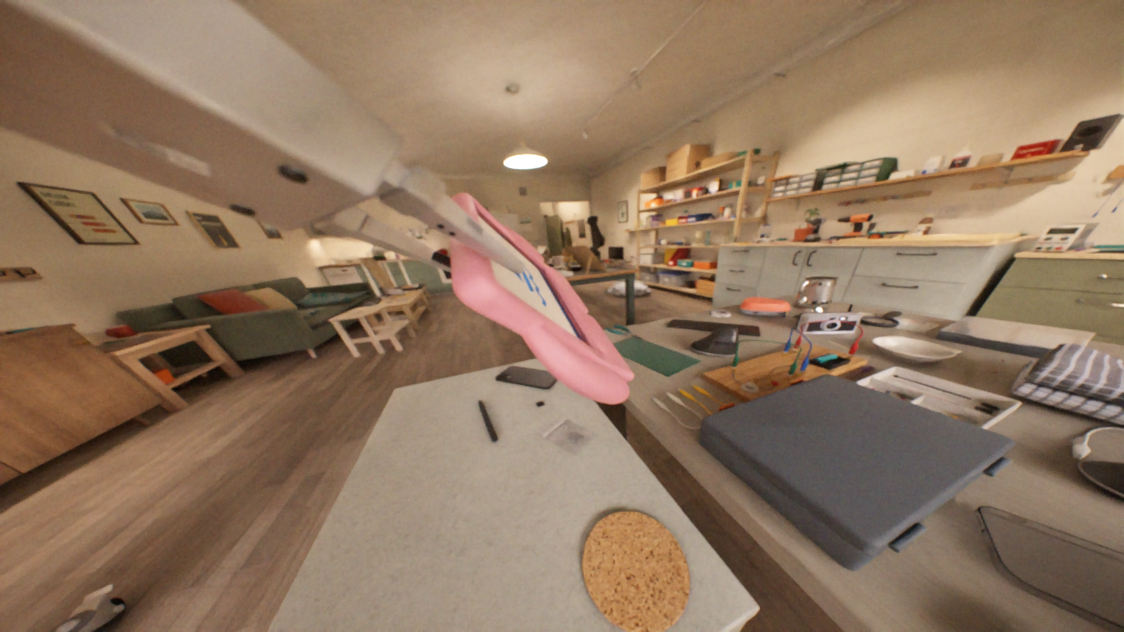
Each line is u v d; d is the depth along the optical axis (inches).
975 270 49.74
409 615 8.95
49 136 2.74
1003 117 54.57
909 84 63.90
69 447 45.72
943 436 10.55
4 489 43.31
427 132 118.11
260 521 34.95
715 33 70.67
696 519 31.43
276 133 2.49
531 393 21.55
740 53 79.54
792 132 87.43
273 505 37.11
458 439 16.98
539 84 87.99
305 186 3.12
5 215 57.17
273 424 55.40
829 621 22.69
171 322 73.17
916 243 55.22
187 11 2.07
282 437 51.16
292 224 4.18
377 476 14.60
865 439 10.67
